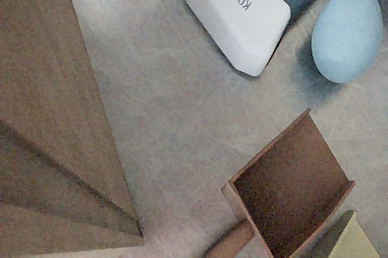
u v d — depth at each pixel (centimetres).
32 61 9.3
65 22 21.3
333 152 33.5
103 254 13.3
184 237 31.1
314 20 35.9
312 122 33.6
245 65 32.5
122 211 21.0
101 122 24.6
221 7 30.6
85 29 34.1
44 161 8.1
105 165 18.8
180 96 33.5
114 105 32.9
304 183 32.4
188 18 35.0
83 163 12.2
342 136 33.8
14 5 9.2
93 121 19.6
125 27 34.4
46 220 6.4
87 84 23.0
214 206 31.8
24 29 9.5
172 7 35.1
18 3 9.8
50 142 8.5
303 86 34.5
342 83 34.8
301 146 33.1
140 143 32.4
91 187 12.5
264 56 30.5
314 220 30.5
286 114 33.9
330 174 32.7
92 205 12.5
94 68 33.4
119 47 34.0
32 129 7.3
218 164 32.5
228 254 27.0
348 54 29.8
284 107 34.0
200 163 32.4
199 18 34.0
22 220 5.3
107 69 33.5
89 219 11.2
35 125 7.7
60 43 16.0
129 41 34.2
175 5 35.2
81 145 13.0
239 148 32.9
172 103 33.3
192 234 31.2
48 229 6.4
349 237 31.8
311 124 33.5
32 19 11.1
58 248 6.8
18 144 6.7
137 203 31.4
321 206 32.1
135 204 31.3
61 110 11.2
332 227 32.1
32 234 5.6
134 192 31.5
